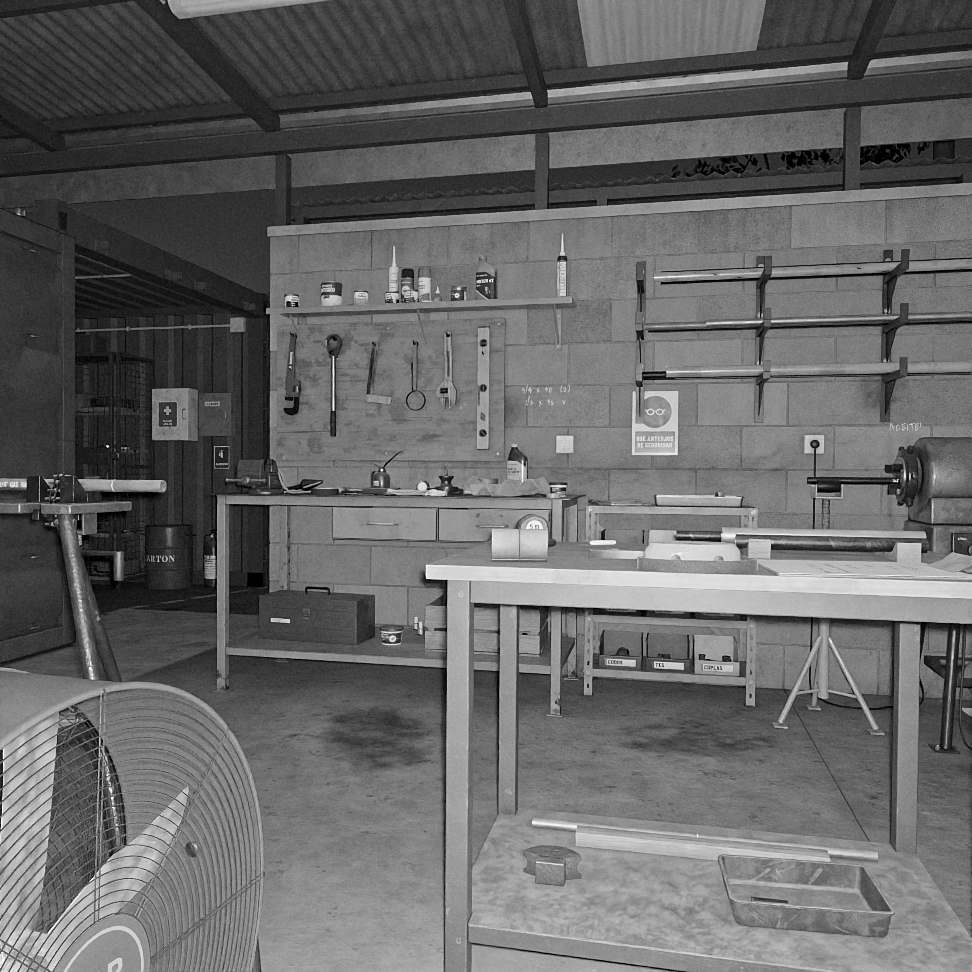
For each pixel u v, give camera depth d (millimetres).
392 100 4094
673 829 1809
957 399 3606
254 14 3552
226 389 7052
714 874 1606
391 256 4154
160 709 1071
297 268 4265
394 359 4140
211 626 5209
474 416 4056
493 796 2498
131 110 4412
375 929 1766
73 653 4410
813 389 3732
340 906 1858
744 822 2324
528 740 3026
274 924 1782
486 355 4011
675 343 3861
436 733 3099
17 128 4264
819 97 3658
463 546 4099
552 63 3875
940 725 3246
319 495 3505
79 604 1732
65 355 4524
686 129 3968
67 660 4246
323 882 1966
